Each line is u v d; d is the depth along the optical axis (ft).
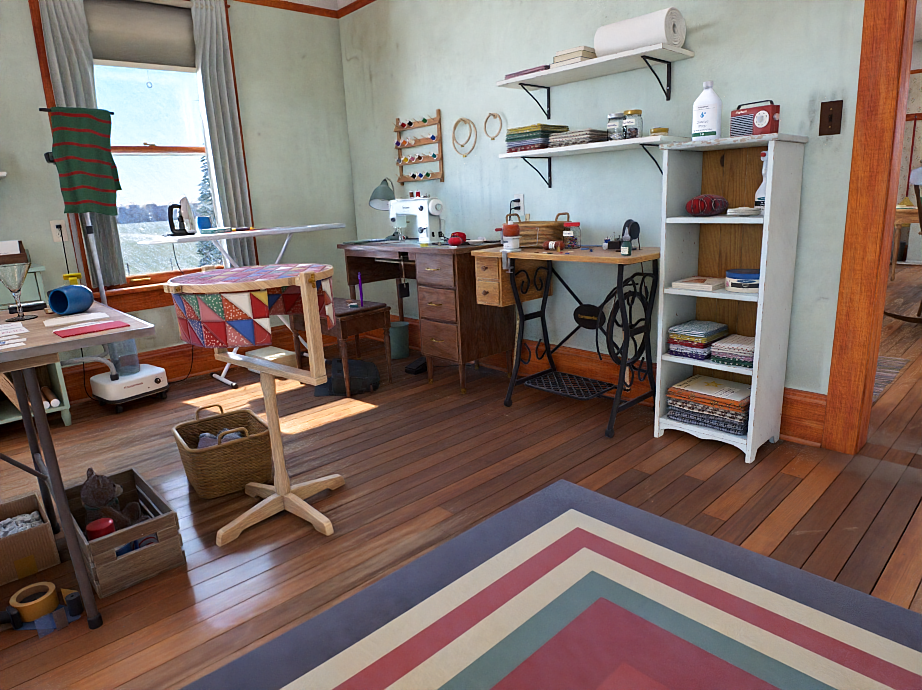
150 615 4.842
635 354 8.434
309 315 5.268
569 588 4.936
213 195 11.647
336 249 13.906
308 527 6.114
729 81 7.305
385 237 13.396
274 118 12.398
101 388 9.877
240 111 11.891
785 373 7.541
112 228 10.513
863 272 6.602
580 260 7.685
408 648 4.351
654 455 7.380
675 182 7.203
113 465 7.842
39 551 5.479
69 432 9.135
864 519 5.701
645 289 8.077
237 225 12.069
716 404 7.220
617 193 8.814
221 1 11.111
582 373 9.933
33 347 3.989
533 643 4.340
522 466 7.272
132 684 4.113
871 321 6.664
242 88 11.845
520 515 6.122
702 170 7.619
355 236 14.207
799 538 5.465
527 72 8.603
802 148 6.680
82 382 10.618
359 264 12.125
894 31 5.921
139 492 6.389
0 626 4.745
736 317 7.689
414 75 11.575
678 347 7.458
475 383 10.624
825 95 6.567
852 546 5.287
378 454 7.826
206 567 5.487
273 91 12.291
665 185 7.087
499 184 10.521
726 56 7.266
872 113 6.221
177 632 4.632
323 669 4.181
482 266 8.996
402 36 11.599
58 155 8.982
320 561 5.514
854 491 6.235
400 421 8.966
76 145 9.154
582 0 8.561
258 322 5.175
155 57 10.589
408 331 12.595
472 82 10.490
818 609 4.499
